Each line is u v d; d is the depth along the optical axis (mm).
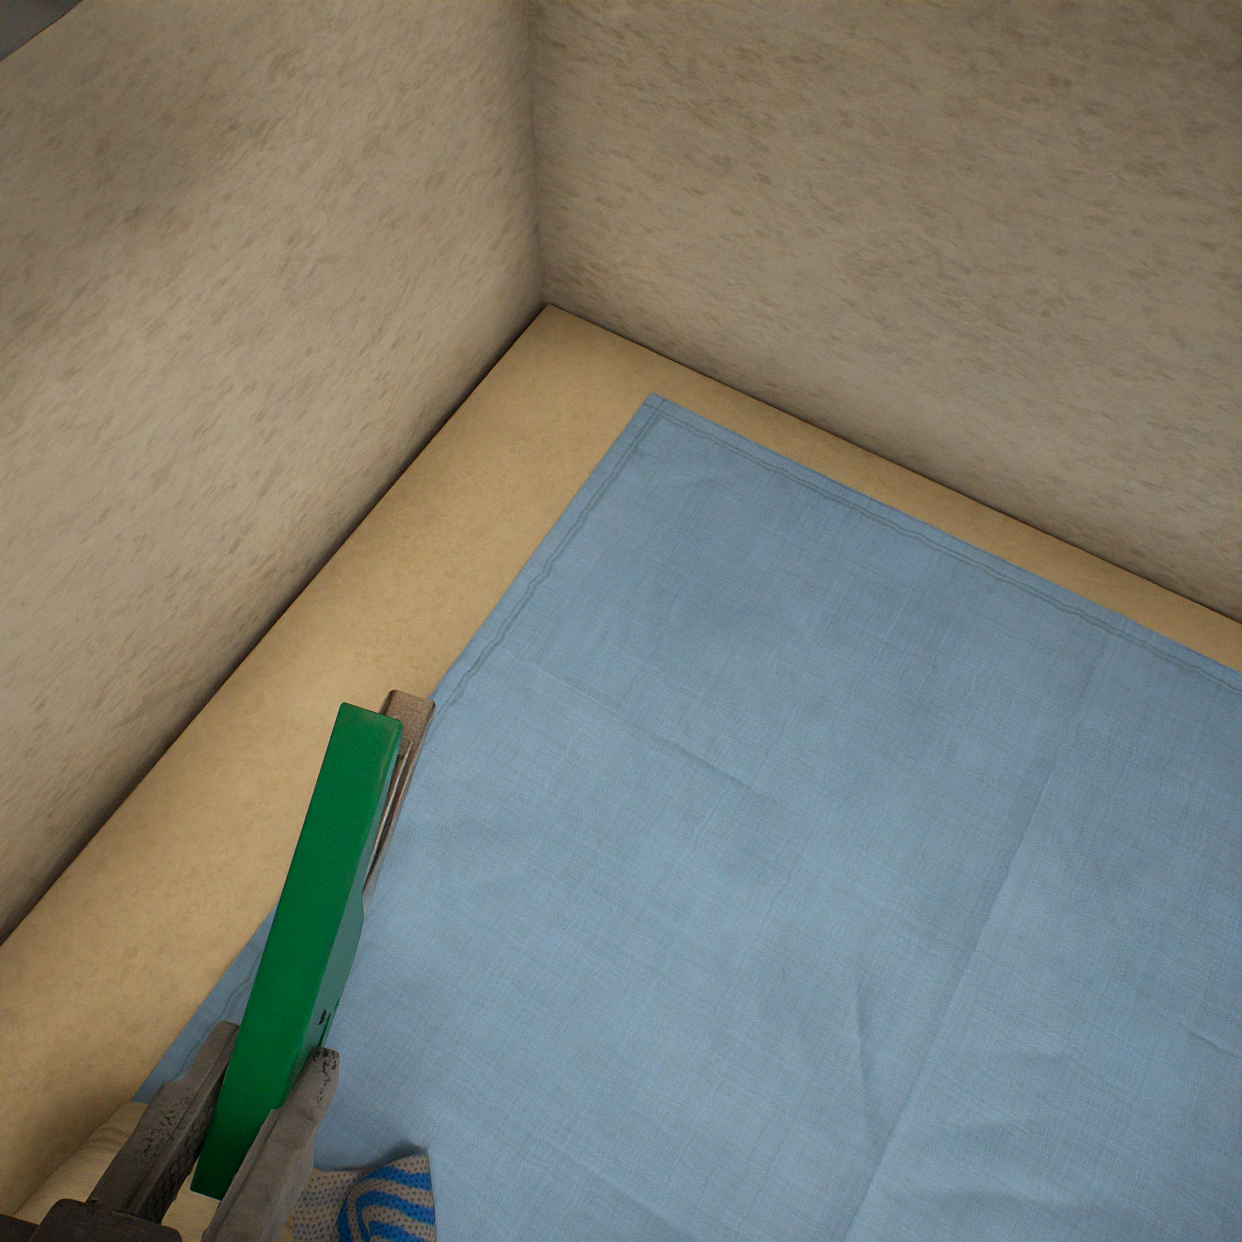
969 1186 438
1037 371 512
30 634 415
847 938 483
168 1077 453
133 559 446
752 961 478
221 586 508
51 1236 265
